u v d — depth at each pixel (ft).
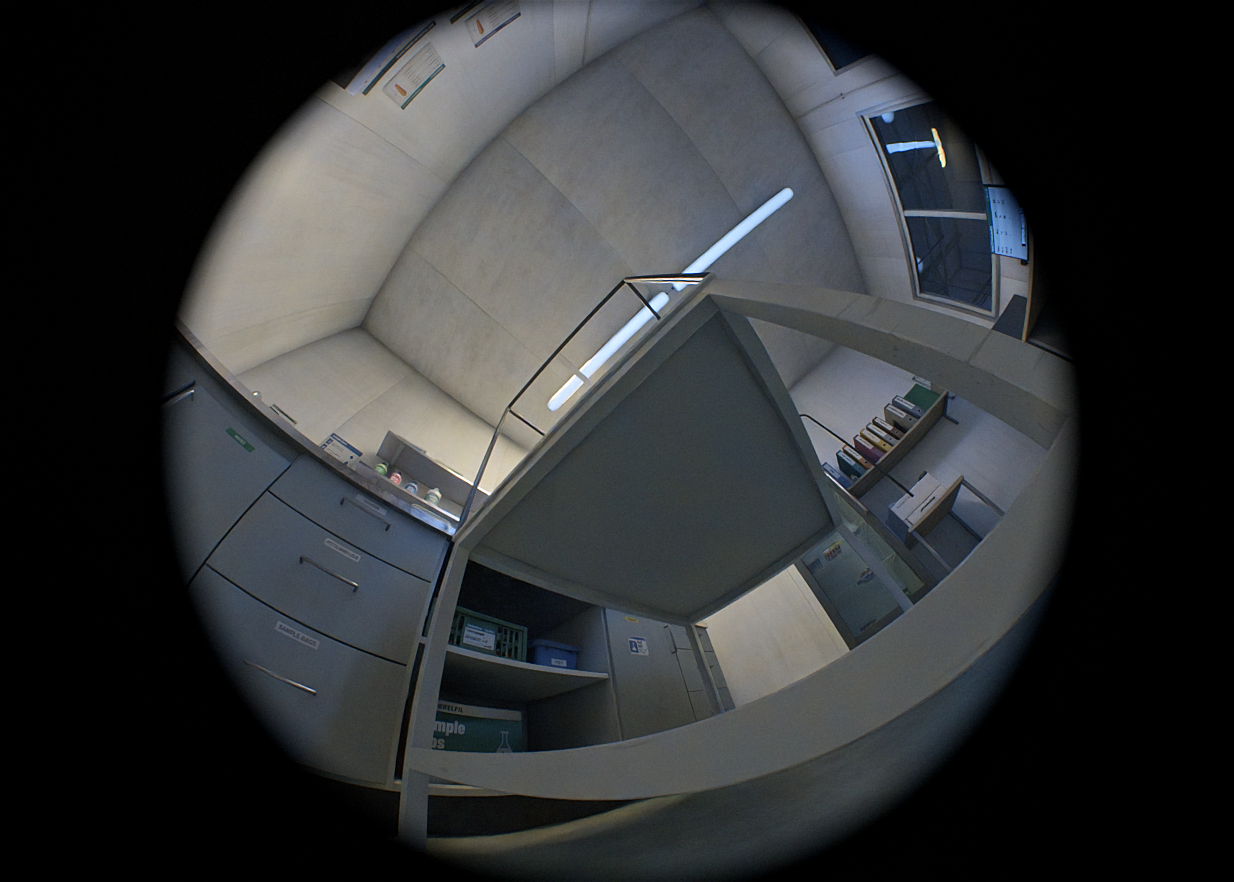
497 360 7.835
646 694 3.239
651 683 3.473
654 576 3.429
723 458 2.504
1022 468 3.138
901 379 6.898
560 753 0.517
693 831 0.861
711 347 1.903
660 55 3.858
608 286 7.310
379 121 2.004
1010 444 3.566
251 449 1.433
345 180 2.415
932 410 5.116
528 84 3.538
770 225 6.891
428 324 6.845
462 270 6.325
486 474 7.182
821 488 2.902
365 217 3.512
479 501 5.802
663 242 6.875
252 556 1.090
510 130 4.637
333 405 4.395
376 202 3.457
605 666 3.315
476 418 8.472
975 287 14.368
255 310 2.382
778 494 2.991
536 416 9.049
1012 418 0.307
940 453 5.086
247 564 1.026
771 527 3.355
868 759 0.853
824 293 0.834
